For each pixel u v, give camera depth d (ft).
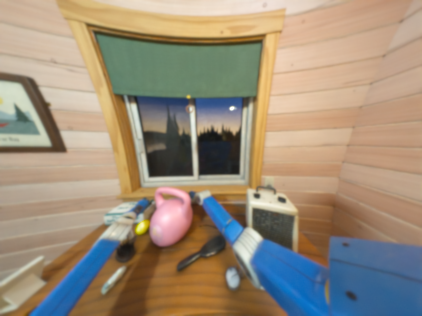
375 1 2.113
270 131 2.467
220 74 2.232
